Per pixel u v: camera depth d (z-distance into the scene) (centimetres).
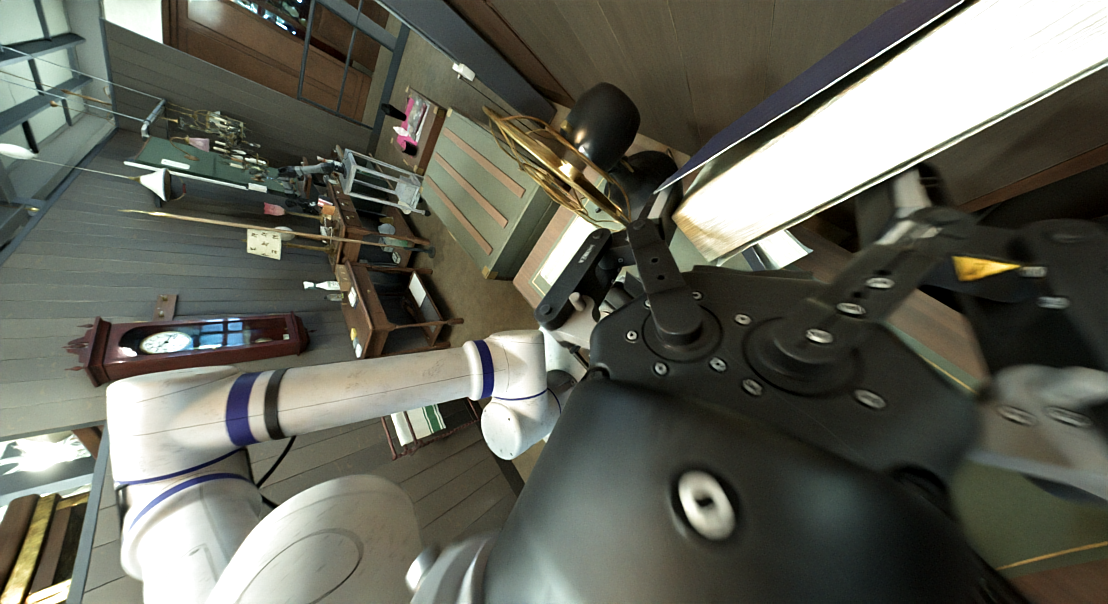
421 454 165.7
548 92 151.8
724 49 43.3
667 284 7.6
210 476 32.5
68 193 157.5
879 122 6.5
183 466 31.7
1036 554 25.3
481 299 217.4
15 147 113.9
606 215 62.9
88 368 98.4
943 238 5.5
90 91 346.3
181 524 25.5
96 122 350.6
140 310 136.9
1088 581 23.1
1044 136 23.8
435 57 269.5
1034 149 25.3
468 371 55.8
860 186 7.7
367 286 202.3
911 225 6.0
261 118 289.1
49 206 144.5
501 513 162.6
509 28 98.5
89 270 134.9
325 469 133.0
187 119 253.5
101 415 99.7
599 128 33.8
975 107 5.4
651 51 56.2
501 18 94.8
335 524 11.8
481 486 169.6
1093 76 18.2
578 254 11.4
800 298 6.2
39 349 101.3
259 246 183.9
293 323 172.0
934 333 31.8
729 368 6.0
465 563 5.1
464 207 109.8
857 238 72.2
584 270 10.5
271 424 37.4
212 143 277.4
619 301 46.8
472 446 188.5
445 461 170.2
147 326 124.1
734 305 6.9
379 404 46.1
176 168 184.4
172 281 158.9
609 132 34.1
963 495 29.4
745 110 54.7
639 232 10.5
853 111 6.6
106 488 86.6
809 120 7.2
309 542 10.6
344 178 207.2
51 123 286.4
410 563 11.5
